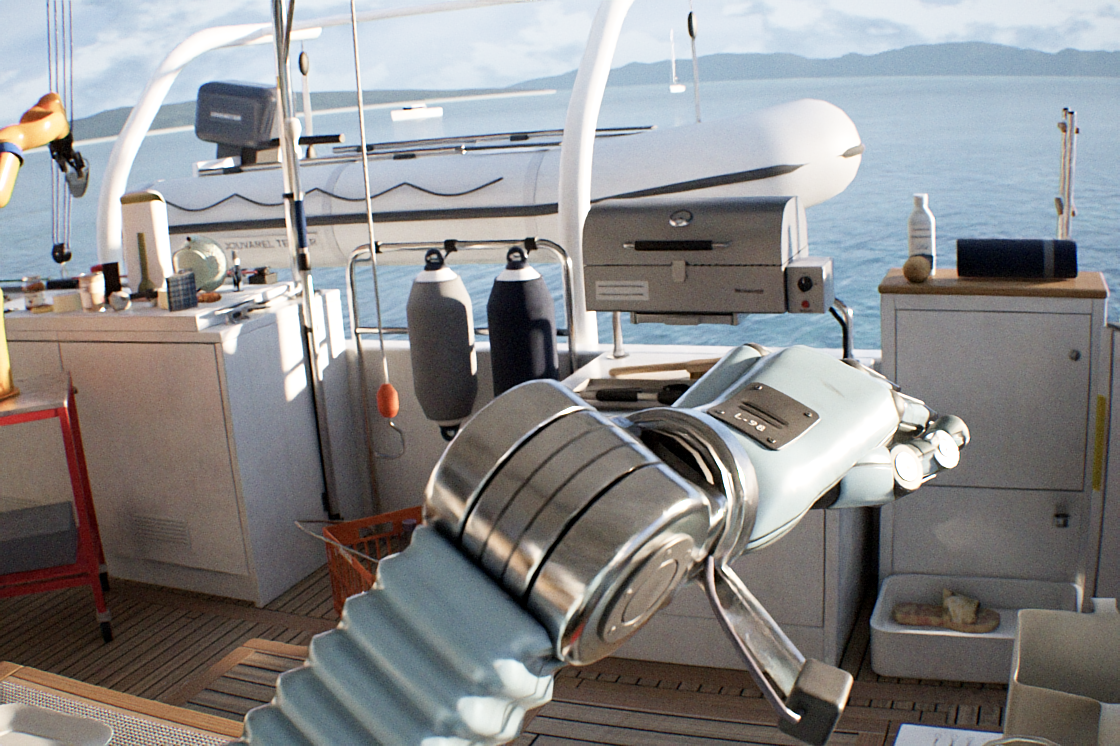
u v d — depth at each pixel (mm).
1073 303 2556
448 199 4263
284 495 3338
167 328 3117
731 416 456
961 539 2797
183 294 3153
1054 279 2661
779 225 2617
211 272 3382
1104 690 1221
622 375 3024
